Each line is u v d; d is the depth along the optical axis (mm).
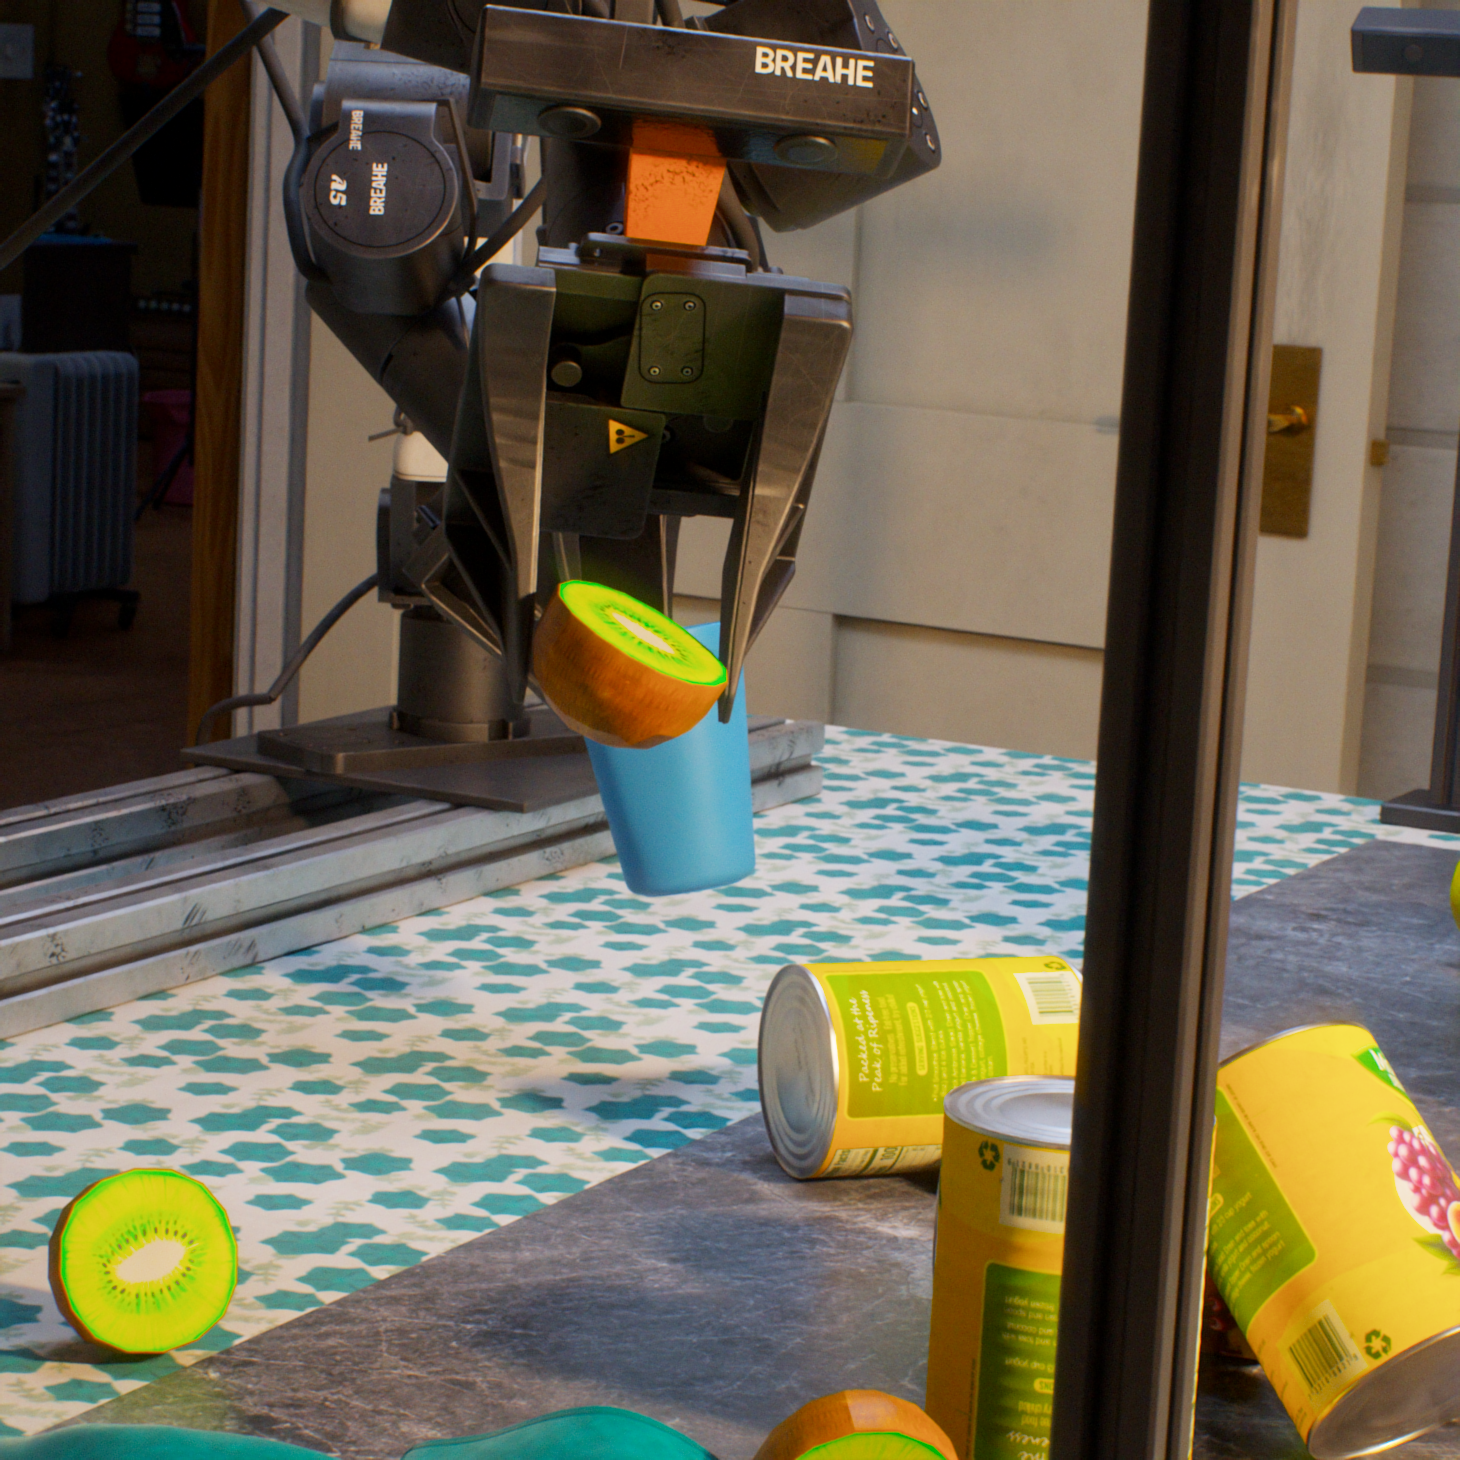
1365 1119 1098
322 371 3522
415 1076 1486
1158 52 655
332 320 1511
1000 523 3191
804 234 3252
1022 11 3141
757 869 1907
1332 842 2054
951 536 3216
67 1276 1134
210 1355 1157
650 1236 1291
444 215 1432
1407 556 3202
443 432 1489
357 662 3541
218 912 1623
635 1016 1598
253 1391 1122
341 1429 1095
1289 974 1728
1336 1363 1069
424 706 1904
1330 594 3051
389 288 1450
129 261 8863
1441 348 3165
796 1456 962
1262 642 3085
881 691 3283
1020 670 3214
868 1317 1218
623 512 1177
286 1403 1114
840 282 3240
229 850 1690
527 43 1091
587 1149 1398
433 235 1429
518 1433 993
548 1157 1385
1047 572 3175
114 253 8795
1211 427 659
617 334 1150
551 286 1104
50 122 12281
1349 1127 1095
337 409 3518
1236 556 673
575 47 1093
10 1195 1307
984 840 2011
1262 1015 1648
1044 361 3169
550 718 1979
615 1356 1169
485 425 1145
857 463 3253
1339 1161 1088
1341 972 1738
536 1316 1202
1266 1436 1128
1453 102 3135
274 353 3588
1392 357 3187
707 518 3334
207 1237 1155
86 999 1550
